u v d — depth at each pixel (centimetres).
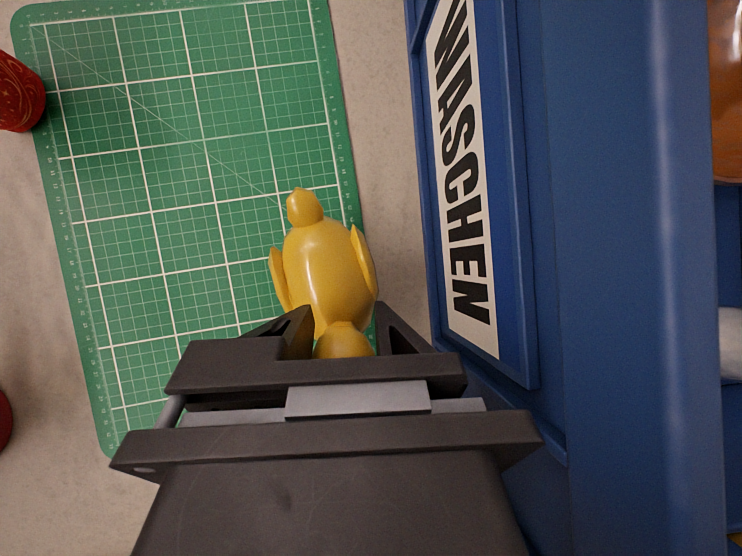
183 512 5.5
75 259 19.9
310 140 20.8
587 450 7.3
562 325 7.8
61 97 19.5
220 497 5.7
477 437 6.1
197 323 20.7
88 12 19.4
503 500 5.6
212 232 20.5
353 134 21.3
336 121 20.8
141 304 20.3
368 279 16.0
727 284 22.5
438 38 14.7
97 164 19.8
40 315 20.2
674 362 5.2
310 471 6.0
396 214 21.7
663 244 5.2
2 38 19.3
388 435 6.2
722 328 22.6
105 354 20.3
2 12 19.3
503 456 6.8
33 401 20.3
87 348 20.2
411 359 7.6
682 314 5.1
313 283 14.7
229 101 20.3
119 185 19.9
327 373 7.4
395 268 21.9
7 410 19.9
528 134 9.5
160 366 20.6
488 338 12.4
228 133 20.3
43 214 19.9
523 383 10.2
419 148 20.0
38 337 20.2
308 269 14.7
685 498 5.3
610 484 6.7
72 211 19.8
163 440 6.2
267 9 20.2
